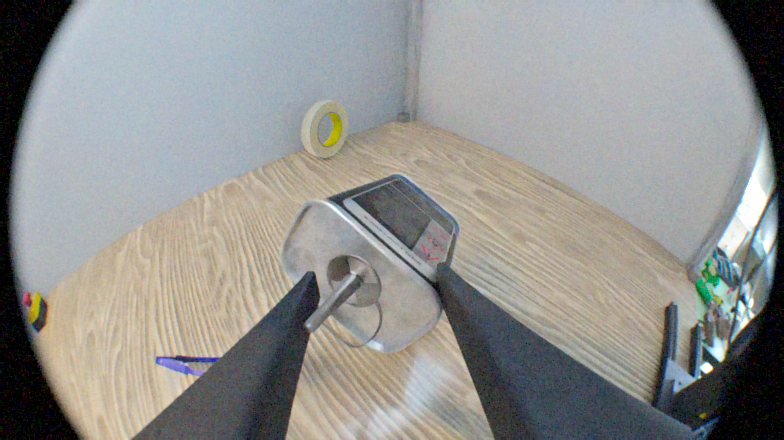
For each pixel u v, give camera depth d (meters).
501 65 0.484
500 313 0.063
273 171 0.504
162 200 0.375
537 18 0.359
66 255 0.192
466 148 0.611
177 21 0.231
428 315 0.095
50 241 0.145
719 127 0.141
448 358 0.221
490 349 0.050
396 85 0.679
